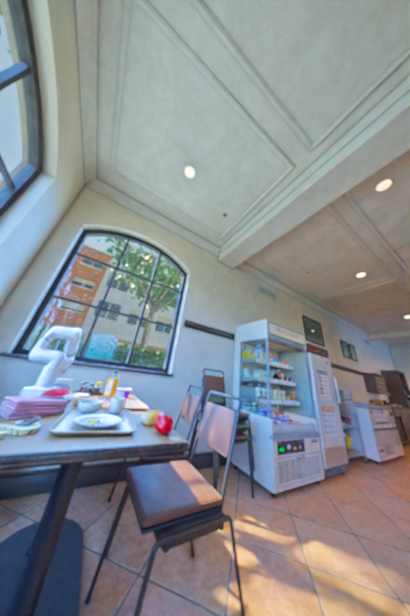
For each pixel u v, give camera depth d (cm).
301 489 178.5
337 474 222.8
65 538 96.1
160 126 167.3
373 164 156.9
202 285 276.0
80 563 85.3
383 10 104.8
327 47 118.3
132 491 75.6
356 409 314.2
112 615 70.9
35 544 61.3
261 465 174.2
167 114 158.9
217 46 123.2
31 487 126.4
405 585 97.9
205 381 213.6
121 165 204.3
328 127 153.8
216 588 84.7
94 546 96.4
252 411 224.0
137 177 214.9
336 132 156.1
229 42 120.0
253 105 147.2
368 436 291.2
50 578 78.0
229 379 249.8
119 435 65.4
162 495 73.6
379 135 139.2
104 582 81.2
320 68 126.3
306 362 251.6
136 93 149.2
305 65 125.9
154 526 62.8
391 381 560.3
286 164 182.4
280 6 107.5
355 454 268.2
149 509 65.9
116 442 59.1
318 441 209.5
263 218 234.0
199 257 291.1
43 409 74.9
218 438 98.9
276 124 156.1
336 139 160.4
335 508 155.9
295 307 412.4
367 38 113.5
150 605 75.4
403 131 135.5
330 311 493.1
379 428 305.1
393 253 273.1
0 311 146.2
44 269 171.4
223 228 271.1
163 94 147.7
